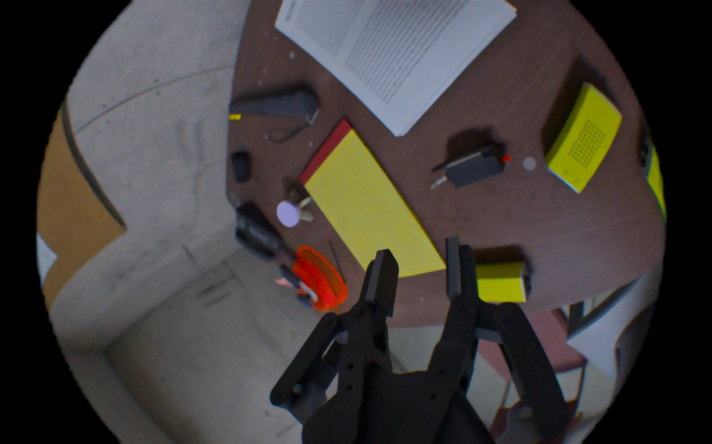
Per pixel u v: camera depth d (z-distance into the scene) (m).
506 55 0.170
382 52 0.235
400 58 0.227
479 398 1.821
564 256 0.228
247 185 0.773
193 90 0.486
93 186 0.407
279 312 2.150
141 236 0.797
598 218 0.176
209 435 1.353
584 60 0.108
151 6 0.177
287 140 0.487
